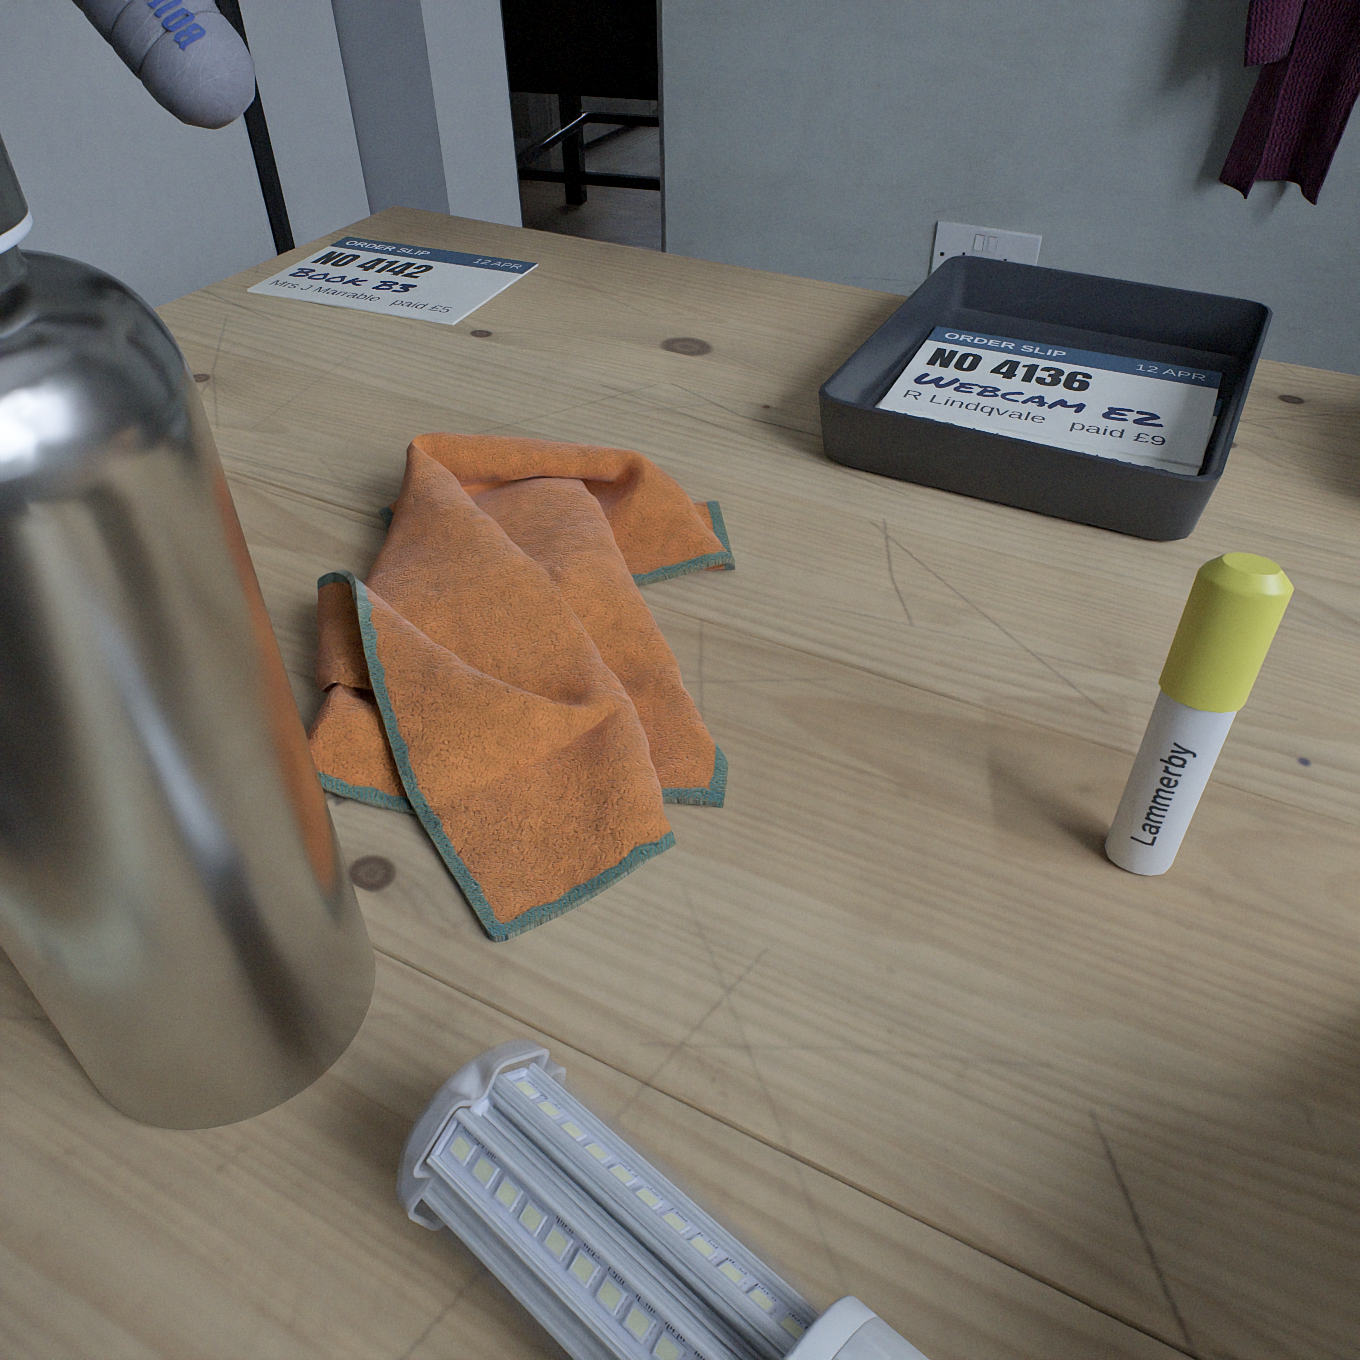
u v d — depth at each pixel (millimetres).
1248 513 472
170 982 226
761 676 391
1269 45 1168
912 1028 282
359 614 364
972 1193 250
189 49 167
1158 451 496
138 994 226
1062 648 401
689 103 1639
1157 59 1331
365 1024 284
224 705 204
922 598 426
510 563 397
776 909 312
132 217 991
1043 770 354
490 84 1516
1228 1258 238
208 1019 237
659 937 305
